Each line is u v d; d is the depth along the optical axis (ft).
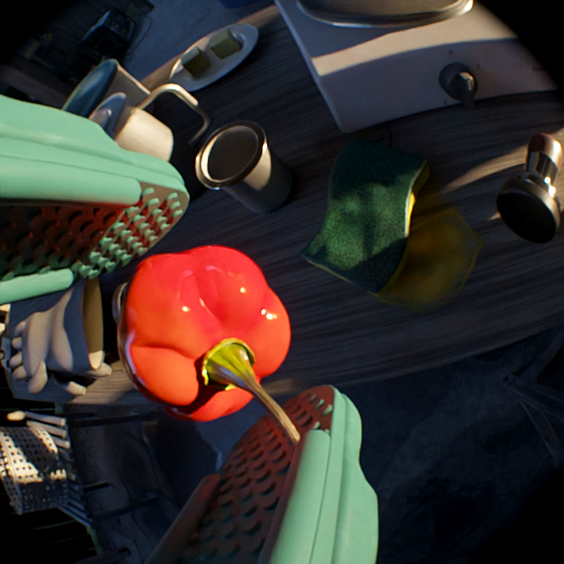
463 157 0.695
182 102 1.257
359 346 0.753
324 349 0.791
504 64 0.503
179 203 0.212
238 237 0.966
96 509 4.732
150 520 4.035
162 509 3.958
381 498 2.729
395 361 0.706
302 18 0.724
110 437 4.692
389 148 0.711
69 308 1.097
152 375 0.183
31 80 3.852
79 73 7.707
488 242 0.642
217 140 0.793
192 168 0.999
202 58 1.161
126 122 0.723
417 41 0.545
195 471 3.810
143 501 3.757
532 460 2.012
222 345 0.195
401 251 0.662
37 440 3.157
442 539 2.235
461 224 0.681
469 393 2.586
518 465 2.089
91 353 1.053
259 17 1.188
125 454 4.468
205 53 1.264
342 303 0.791
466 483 2.340
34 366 1.172
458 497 2.332
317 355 0.796
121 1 9.918
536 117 0.580
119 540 4.286
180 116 1.235
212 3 6.249
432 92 0.656
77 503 2.843
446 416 2.648
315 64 0.663
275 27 1.114
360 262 0.701
